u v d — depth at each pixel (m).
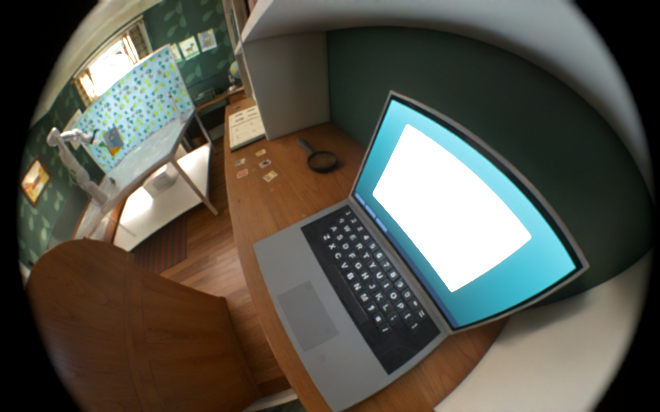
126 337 0.176
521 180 0.099
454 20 0.068
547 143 0.092
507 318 0.200
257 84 0.365
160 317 0.367
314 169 0.419
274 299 0.245
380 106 0.344
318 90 0.475
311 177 0.416
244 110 0.724
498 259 0.132
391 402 0.157
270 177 0.422
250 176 0.431
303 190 0.393
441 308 0.209
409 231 0.241
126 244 0.905
